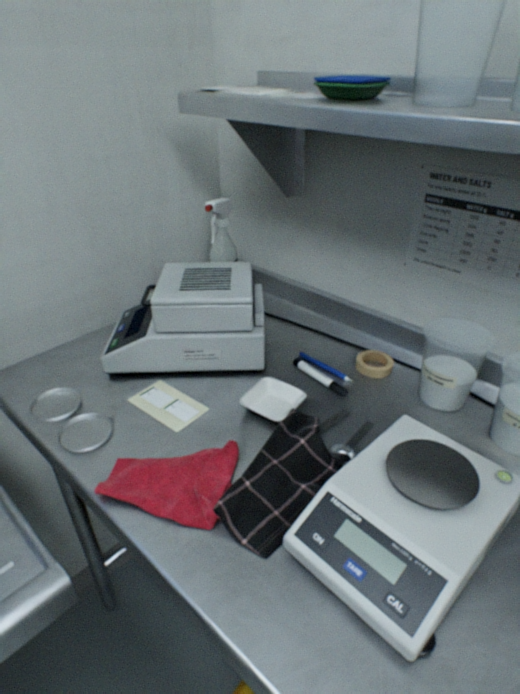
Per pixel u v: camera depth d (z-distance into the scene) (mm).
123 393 883
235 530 620
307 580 570
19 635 544
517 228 775
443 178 825
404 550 525
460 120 554
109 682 1245
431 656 499
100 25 871
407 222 911
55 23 817
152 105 1009
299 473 711
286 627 524
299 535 571
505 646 507
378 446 656
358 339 1047
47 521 1236
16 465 1099
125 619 1383
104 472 717
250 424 809
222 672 1265
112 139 971
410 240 918
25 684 1242
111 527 659
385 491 589
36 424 809
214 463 721
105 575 1310
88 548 1217
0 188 851
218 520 643
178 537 621
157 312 857
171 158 1094
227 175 1204
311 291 1126
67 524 1294
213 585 565
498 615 535
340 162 959
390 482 601
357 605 508
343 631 520
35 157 875
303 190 1054
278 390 875
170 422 812
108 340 1045
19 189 875
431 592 492
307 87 918
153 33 951
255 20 960
